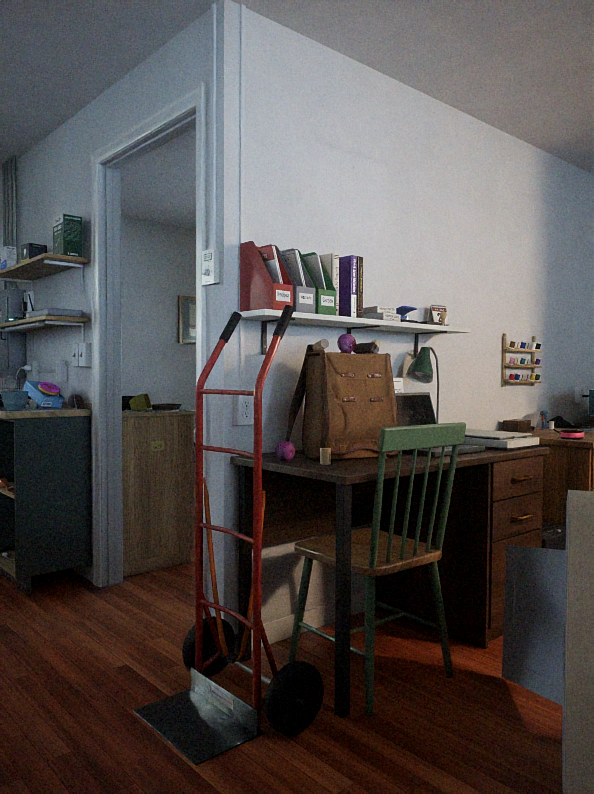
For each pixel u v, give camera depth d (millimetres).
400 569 1998
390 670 2225
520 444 2564
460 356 3210
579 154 3745
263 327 2359
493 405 3425
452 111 3101
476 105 3079
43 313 3036
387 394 2289
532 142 3559
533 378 3582
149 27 2406
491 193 3347
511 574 2198
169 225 5552
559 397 3912
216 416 2303
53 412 2988
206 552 2372
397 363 2889
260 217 2348
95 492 3085
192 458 3479
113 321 3075
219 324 2277
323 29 2413
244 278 2258
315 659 2308
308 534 2486
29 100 3054
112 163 2965
